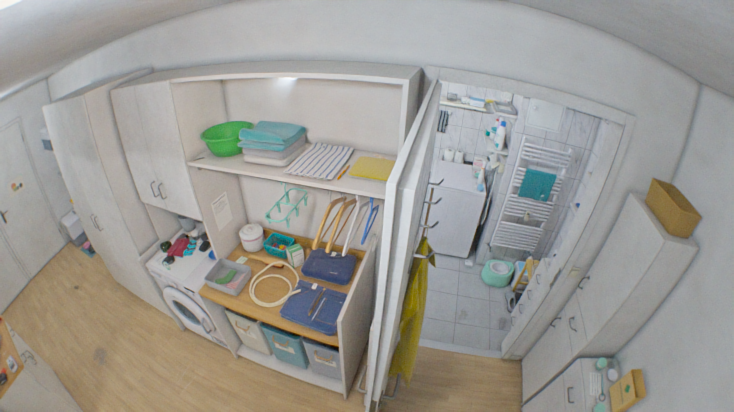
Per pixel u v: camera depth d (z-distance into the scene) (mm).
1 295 1519
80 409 1142
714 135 622
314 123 1467
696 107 738
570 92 1021
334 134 1470
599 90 962
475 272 2956
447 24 1044
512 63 1049
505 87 1100
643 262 897
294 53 1286
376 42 1167
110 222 1654
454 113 3093
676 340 710
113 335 1954
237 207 1866
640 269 909
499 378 1949
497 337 2282
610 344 1151
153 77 1298
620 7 394
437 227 2995
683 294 762
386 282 526
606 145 1146
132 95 1198
